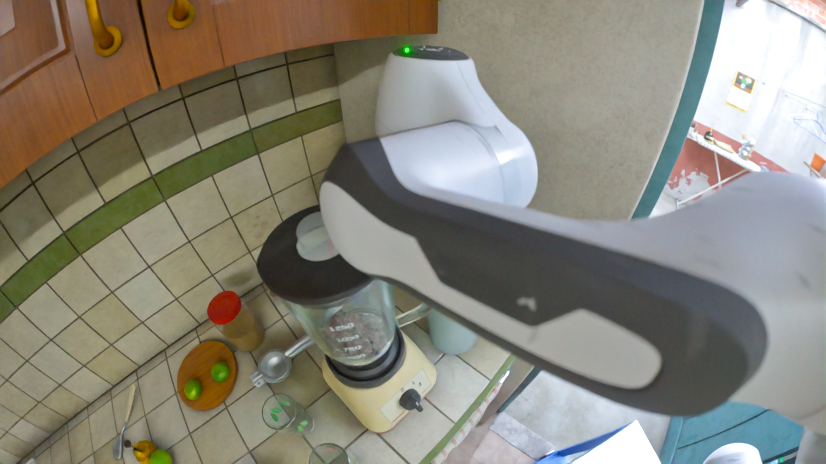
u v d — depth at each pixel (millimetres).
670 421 947
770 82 1266
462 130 190
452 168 169
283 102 510
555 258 76
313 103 566
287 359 472
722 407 644
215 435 353
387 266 147
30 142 65
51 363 206
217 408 396
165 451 280
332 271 227
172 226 421
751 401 51
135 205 344
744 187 65
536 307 84
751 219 54
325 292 211
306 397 448
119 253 338
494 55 324
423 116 223
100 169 268
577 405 1136
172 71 146
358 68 517
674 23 166
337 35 244
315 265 231
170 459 275
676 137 286
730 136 1856
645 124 241
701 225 63
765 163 1630
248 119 469
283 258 237
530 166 206
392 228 129
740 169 1892
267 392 444
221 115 421
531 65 299
